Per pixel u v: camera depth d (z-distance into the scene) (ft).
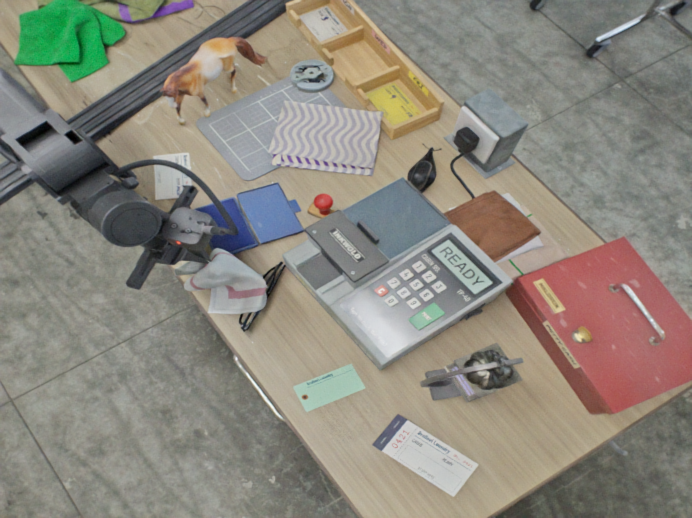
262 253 3.170
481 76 7.184
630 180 6.664
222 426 5.759
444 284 2.741
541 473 2.765
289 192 3.297
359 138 3.396
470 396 2.623
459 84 7.146
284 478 5.586
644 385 2.636
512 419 2.853
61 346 6.056
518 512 5.462
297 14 3.706
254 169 3.339
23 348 6.052
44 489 5.572
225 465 5.632
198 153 3.392
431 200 3.271
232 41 3.216
